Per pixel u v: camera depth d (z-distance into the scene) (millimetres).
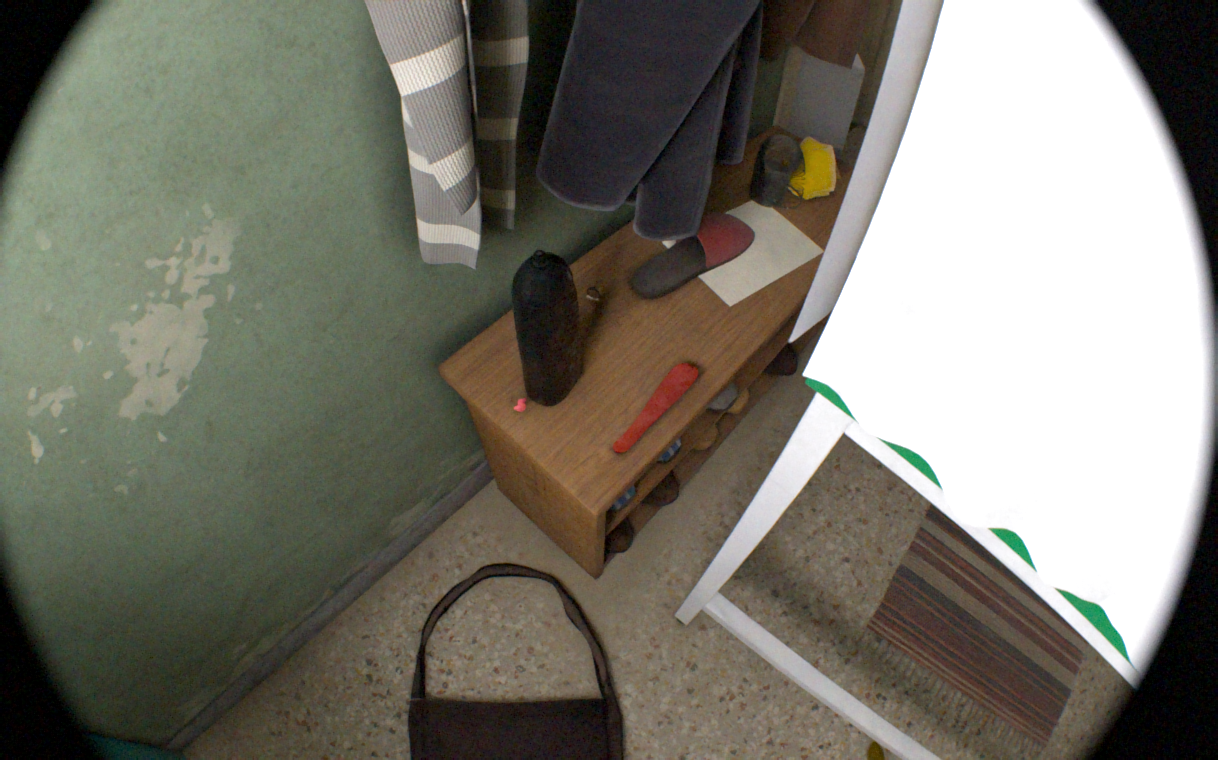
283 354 598
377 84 484
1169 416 148
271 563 781
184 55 306
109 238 342
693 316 867
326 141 482
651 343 839
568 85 579
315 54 409
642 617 1046
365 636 1009
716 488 1194
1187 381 133
